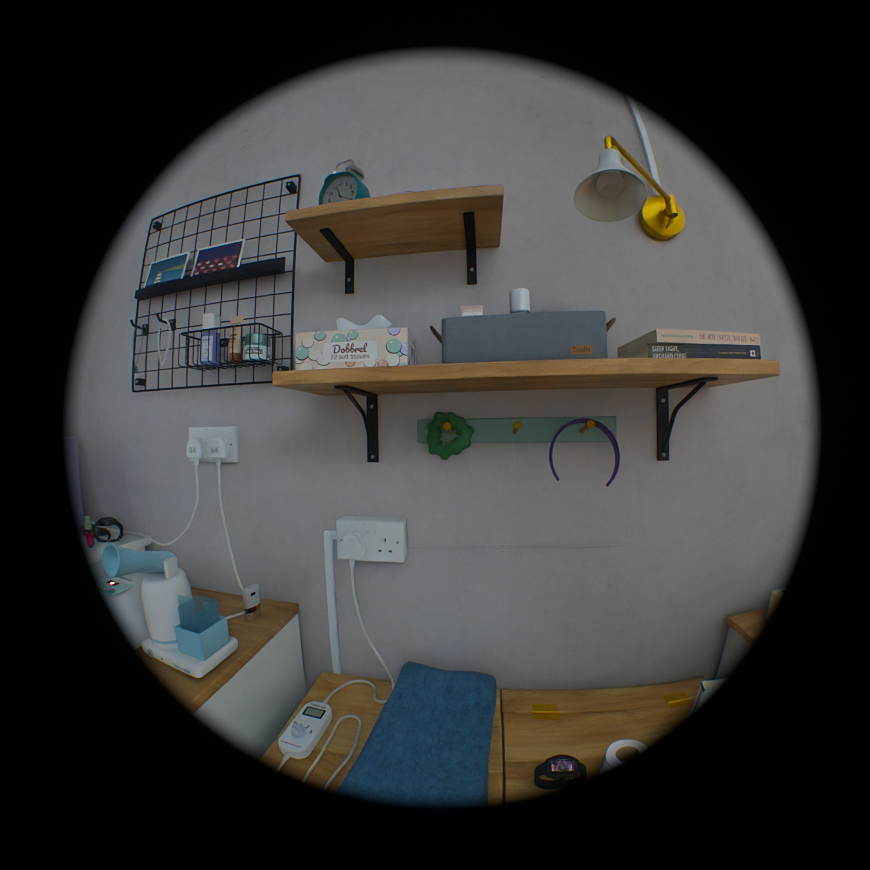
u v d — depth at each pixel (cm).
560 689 65.9
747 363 44.0
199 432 75.4
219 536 75.9
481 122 67.5
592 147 64.5
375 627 71.0
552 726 54.2
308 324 72.6
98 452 81.6
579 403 65.4
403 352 54.9
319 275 72.3
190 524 74.3
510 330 52.6
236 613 64.8
